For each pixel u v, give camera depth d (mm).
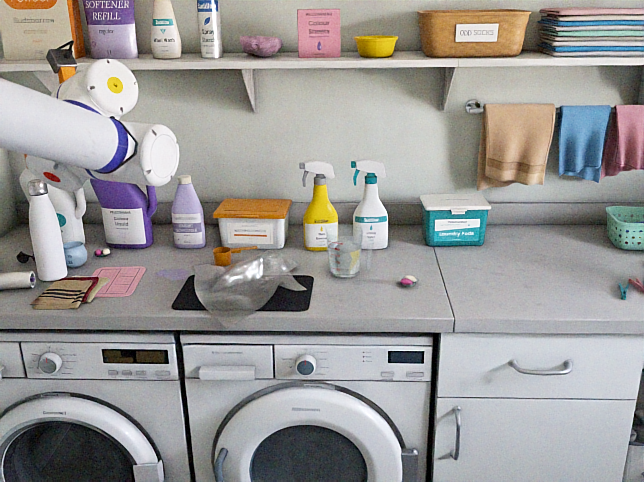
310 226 1840
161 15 1729
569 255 1813
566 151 1891
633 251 1833
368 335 1542
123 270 1753
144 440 1655
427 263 1775
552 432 1598
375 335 1542
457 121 1955
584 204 2013
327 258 1817
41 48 1788
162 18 1731
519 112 1854
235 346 1561
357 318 1493
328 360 1563
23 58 1797
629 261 1769
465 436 1613
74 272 1752
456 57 1699
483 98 1928
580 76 1894
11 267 1789
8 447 1659
